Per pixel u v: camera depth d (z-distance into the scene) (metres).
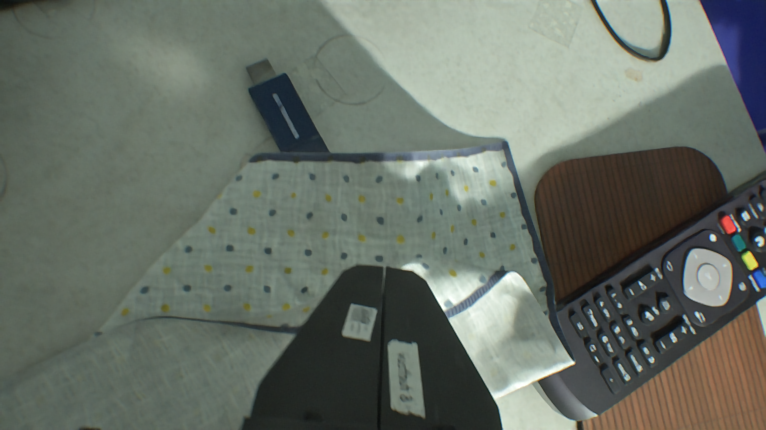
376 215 0.228
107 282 0.235
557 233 0.273
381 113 0.271
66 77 0.248
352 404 0.139
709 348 0.276
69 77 0.248
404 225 0.228
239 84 0.261
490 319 0.232
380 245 0.231
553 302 0.244
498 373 0.228
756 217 0.269
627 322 0.245
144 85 0.253
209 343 0.233
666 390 0.268
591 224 0.277
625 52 0.304
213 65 0.261
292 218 0.243
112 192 0.242
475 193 0.269
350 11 0.279
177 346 0.230
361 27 0.278
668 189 0.289
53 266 0.232
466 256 0.260
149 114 0.251
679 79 0.307
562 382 0.236
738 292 0.259
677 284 0.254
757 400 0.275
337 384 0.144
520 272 0.267
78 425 0.221
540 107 0.288
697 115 0.305
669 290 0.253
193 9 0.264
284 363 0.148
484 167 0.274
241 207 0.241
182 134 0.252
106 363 0.225
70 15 0.253
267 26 0.269
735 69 0.686
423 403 0.141
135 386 0.227
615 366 0.241
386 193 0.226
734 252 0.263
